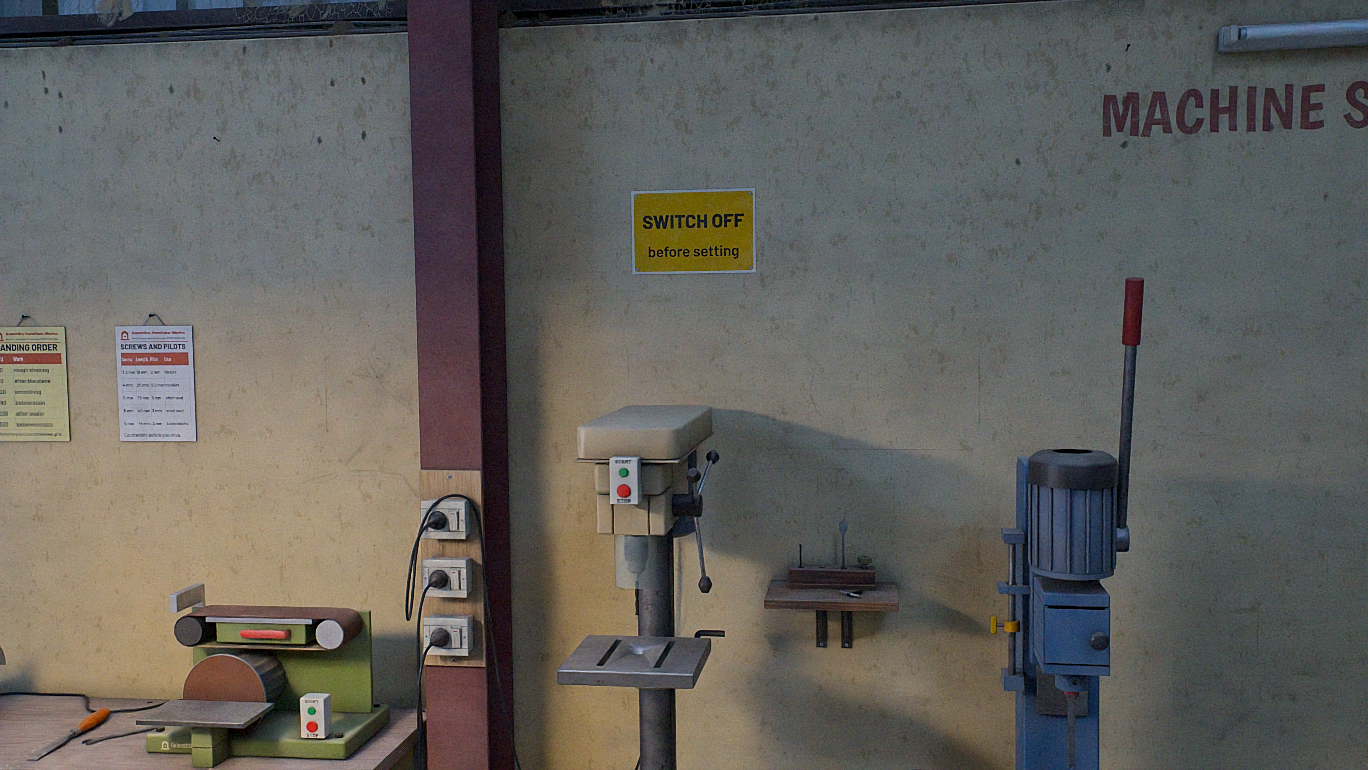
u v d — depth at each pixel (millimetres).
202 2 3229
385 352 3112
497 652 3106
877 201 2902
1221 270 2798
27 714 3145
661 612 2688
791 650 3004
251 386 3172
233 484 3197
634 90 2972
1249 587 2834
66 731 3013
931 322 2902
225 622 2899
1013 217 2858
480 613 2885
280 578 3195
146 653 3266
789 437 2971
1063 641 2324
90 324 3228
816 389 2953
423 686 3155
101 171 3195
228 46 3120
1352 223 2751
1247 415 2810
